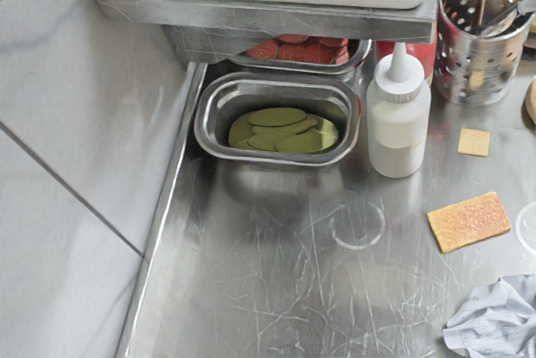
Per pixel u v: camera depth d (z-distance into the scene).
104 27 0.493
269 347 0.625
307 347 0.623
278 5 0.452
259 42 0.617
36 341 0.446
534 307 0.623
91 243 0.509
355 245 0.664
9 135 0.396
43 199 0.436
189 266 0.664
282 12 0.453
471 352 0.575
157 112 0.608
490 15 0.711
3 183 0.392
